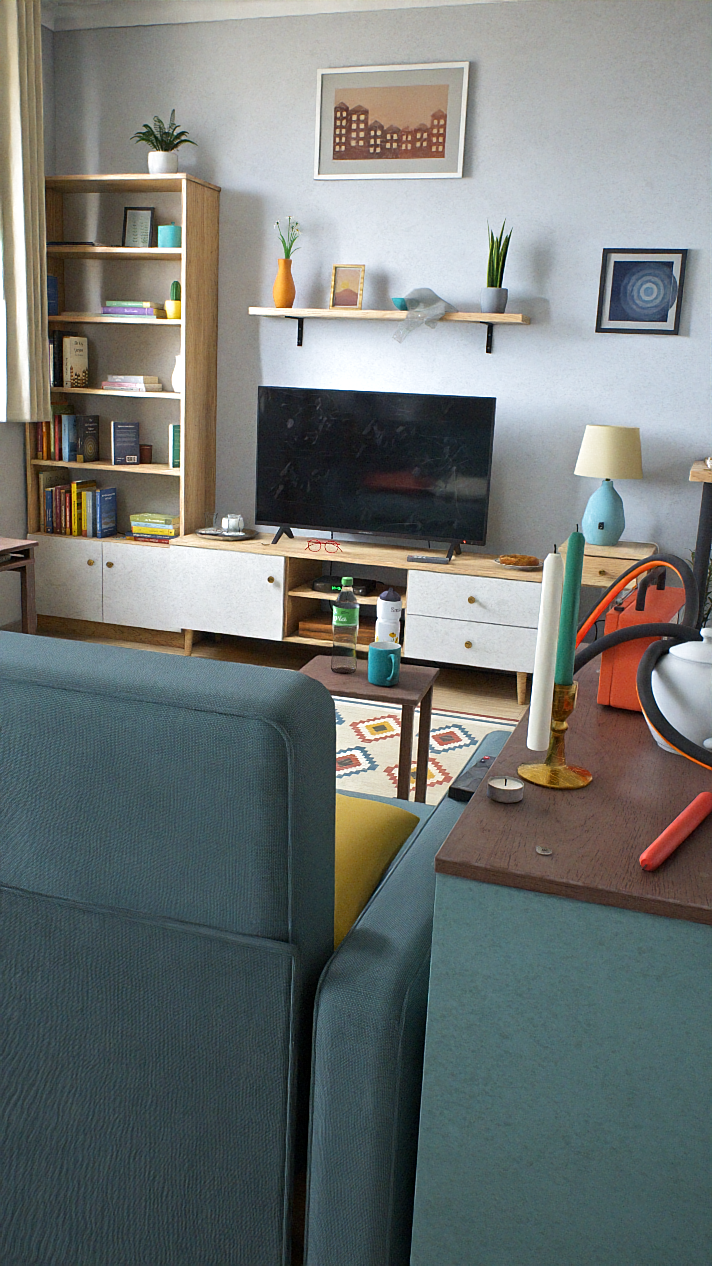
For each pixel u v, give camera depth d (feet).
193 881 3.662
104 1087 3.927
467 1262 3.548
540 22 12.728
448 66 13.090
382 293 14.025
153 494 15.708
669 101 12.460
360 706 12.818
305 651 15.266
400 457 13.639
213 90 14.186
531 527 14.037
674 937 3.078
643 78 12.498
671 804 3.727
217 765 3.496
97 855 3.749
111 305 14.483
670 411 13.175
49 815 3.764
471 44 13.029
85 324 15.483
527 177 13.142
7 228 13.520
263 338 14.689
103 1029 3.867
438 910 3.307
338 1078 3.580
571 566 3.737
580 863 3.241
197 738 3.496
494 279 13.191
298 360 14.592
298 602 14.203
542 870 3.184
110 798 3.658
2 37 13.004
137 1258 4.055
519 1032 3.305
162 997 3.754
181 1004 3.734
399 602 8.950
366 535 14.807
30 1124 4.102
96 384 15.631
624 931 3.123
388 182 13.699
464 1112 3.430
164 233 14.072
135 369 15.375
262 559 13.731
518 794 3.681
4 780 3.789
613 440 12.599
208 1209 3.895
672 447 13.256
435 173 13.407
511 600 12.779
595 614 5.347
